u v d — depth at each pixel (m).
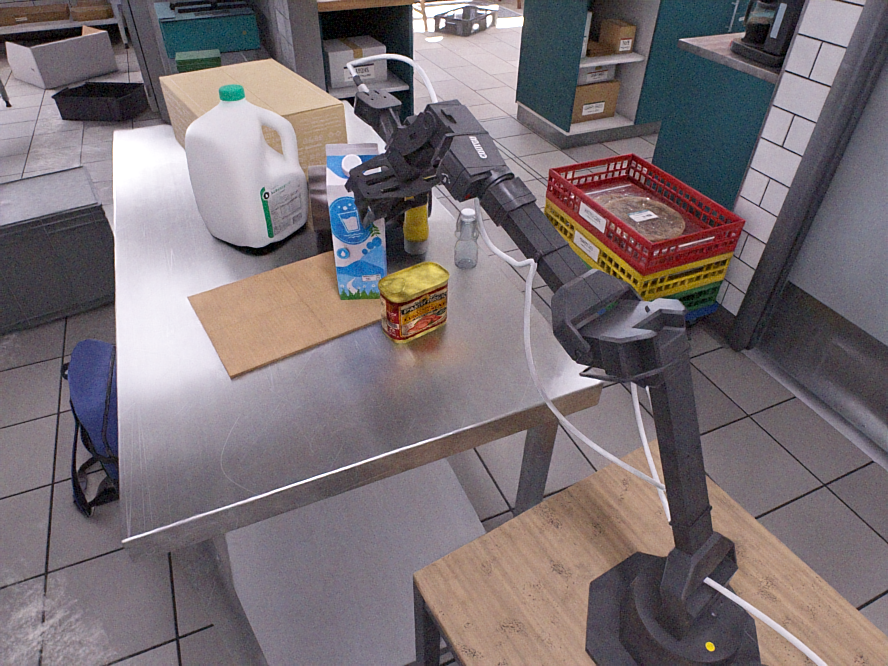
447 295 0.848
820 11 1.599
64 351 2.156
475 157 0.618
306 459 0.684
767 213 1.919
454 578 0.778
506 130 3.845
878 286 1.717
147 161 1.310
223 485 0.655
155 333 0.854
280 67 1.367
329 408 0.745
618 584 0.764
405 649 1.163
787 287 2.003
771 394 2.021
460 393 0.768
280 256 1.015
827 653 0.706
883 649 0.709
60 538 1.576
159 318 0.881
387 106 0.720
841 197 1.753
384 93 0.745
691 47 2.151
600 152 3.589
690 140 2.267
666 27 3.332
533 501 0.968
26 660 1.336
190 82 1.279
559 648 0.710
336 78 2.906
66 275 2.216
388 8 2.966
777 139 1.818
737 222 1.955
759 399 2.002
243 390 0.768
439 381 0.785
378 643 1.172
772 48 1.907
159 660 1.343
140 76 4.675
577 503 0.868
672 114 2.318
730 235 1.981
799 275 1.950
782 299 2.033
